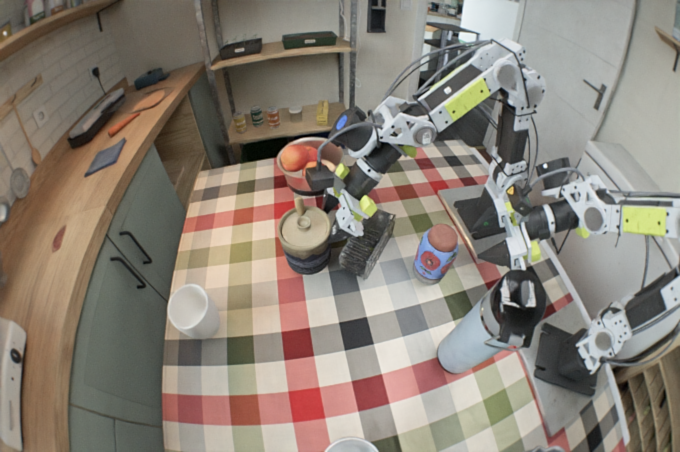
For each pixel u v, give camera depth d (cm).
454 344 35.9
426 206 70.2
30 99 39.7
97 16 68.8
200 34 88.8
